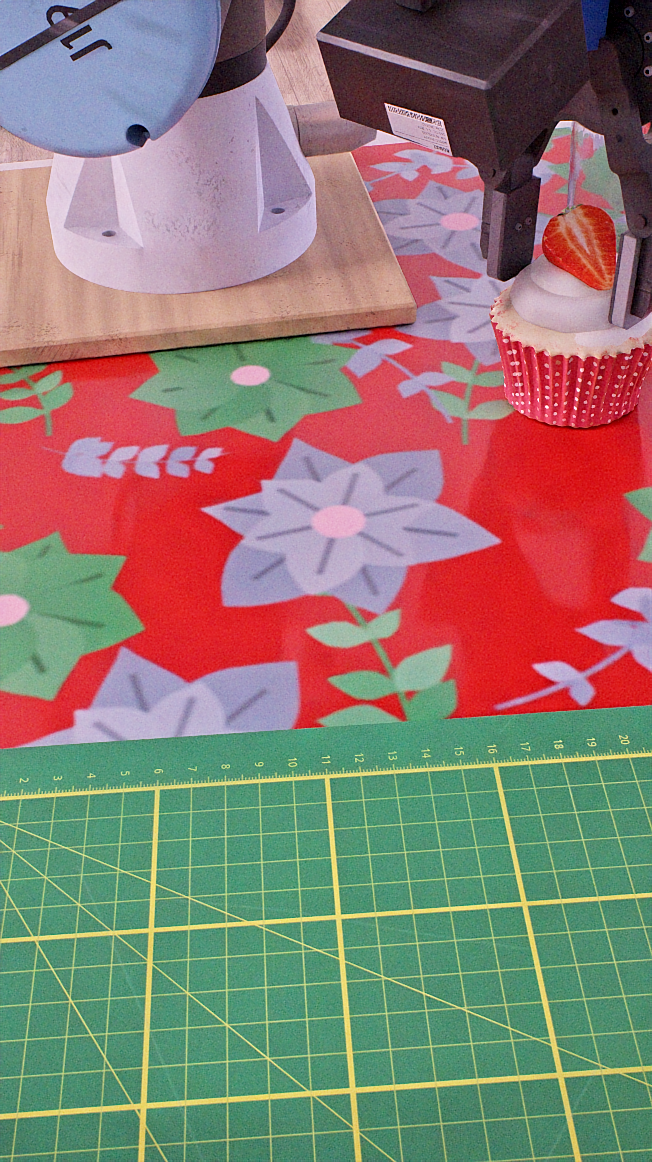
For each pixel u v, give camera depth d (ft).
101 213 2.021
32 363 1.939
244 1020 1.118
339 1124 1.047
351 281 2.030
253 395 1.864
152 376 1.910
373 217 2.194
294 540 1.616
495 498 1.667
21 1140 1.045
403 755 1.337
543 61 1.275
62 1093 1.074
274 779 1.318
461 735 1.355
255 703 1.410
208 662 1.460
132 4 1.403
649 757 1.325
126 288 2.027
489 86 1.231
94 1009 1.131
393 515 1.648
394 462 1.732
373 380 1.884
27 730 1.391
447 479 1.701
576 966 1.148
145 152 1.925
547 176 2.378
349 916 1.194
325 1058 1.090
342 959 1.160
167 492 1.698
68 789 1.317
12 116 1.485
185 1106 1.062
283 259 2.065
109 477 1.727
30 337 1.933
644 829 1.257
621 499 1.658
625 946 1.161
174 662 1.462
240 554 1.599
